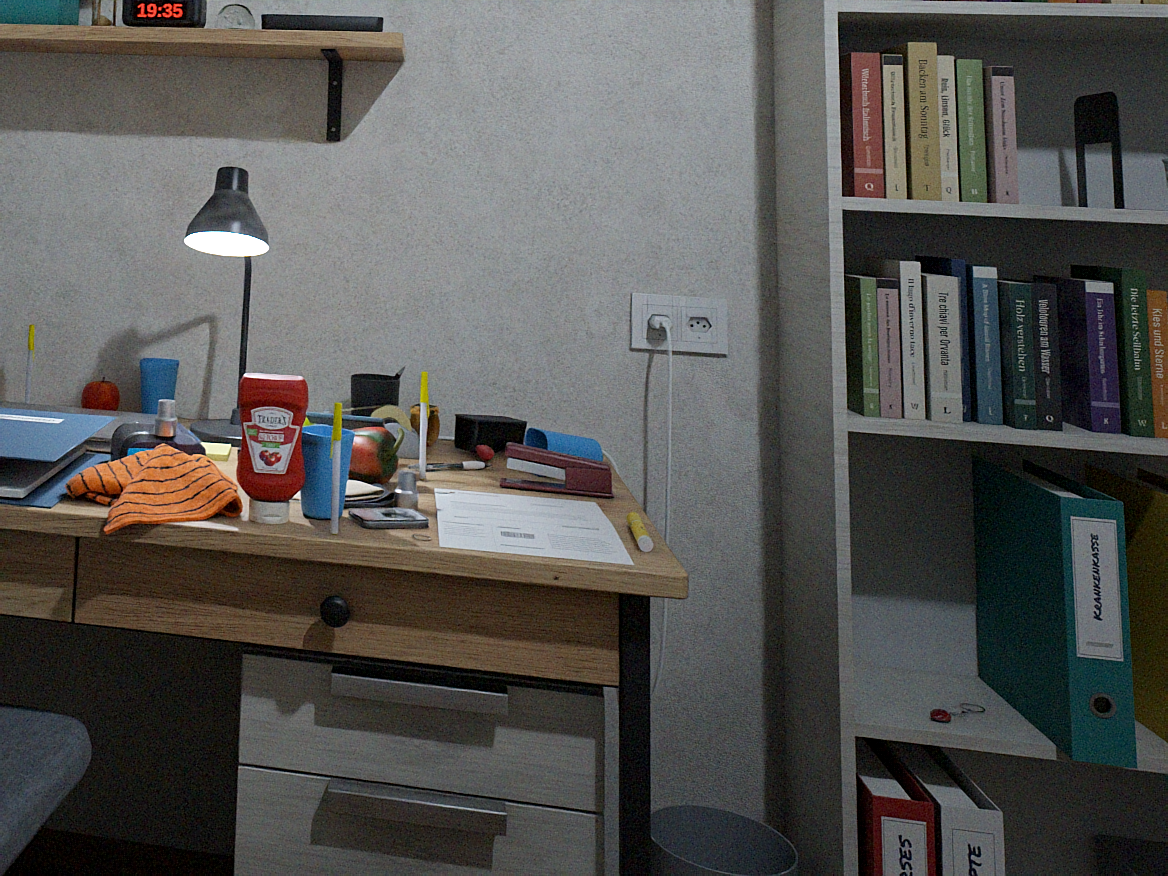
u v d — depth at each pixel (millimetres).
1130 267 1905
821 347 1776
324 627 1453
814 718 1774
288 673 1492
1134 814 1806
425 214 2131
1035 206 1719
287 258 2164
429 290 2112
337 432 1459
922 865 1598
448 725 1451
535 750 1430
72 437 1654
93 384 2103
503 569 1385
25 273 2248
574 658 1398
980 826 1592
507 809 1427
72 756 1478
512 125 2124
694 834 1855
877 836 1612
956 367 1732
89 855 2074
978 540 1870
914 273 1767
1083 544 1612
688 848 1851
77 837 2083
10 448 1566
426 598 1436
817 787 1755
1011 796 1837
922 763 1753
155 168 2230
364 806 1432
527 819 1422
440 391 2085
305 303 2147
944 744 1649
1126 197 1920
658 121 2081
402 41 1977
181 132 2231
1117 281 1724
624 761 1368
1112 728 1578
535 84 2127
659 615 1975
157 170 2229
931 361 1739
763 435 1984
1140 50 1945
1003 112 1778
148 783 2084
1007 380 1725
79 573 1514
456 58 2158
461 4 2170
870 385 1749
